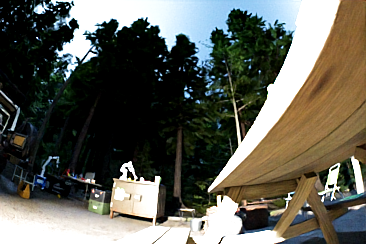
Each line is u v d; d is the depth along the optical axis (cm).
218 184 62.9
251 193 72.3
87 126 787.3
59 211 160.8
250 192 72.7
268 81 890.1
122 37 1176.4
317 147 20.9
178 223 297.3
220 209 67.5
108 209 286.9
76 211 210.7
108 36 1306.5
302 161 30.2
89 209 264.6
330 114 11.3
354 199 33.6
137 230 190.3
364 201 23.6
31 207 108.2
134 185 280.9
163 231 63.9
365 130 14.1
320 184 394.7
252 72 996.6
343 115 11.1
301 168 39.8
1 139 156.6
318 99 9.7
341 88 7.8
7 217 44.0
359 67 5.2
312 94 9.3
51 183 307.7
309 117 12.3
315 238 69.8
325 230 41.6
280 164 30.9
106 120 892.6
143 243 40.6
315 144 20.1
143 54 1219.3
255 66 980.7
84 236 103.8
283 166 33.4
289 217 45.8
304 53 7.7
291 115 12.3
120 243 35.9
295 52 8.8
